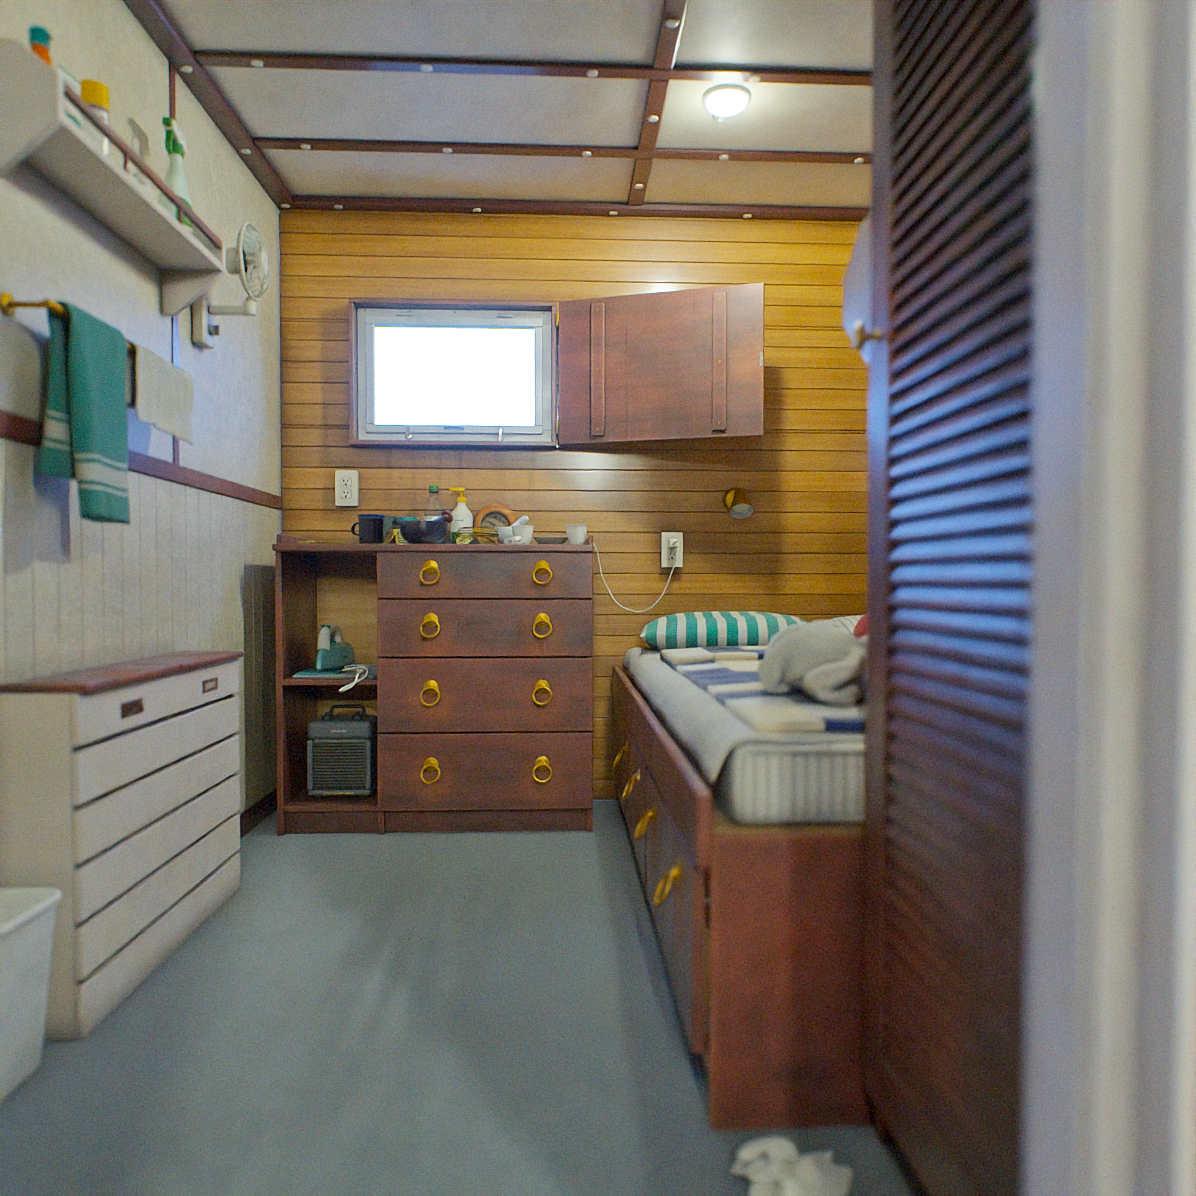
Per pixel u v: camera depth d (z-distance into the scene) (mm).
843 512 3231
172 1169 1186
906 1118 1097
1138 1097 544
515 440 3154
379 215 3120
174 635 2259
